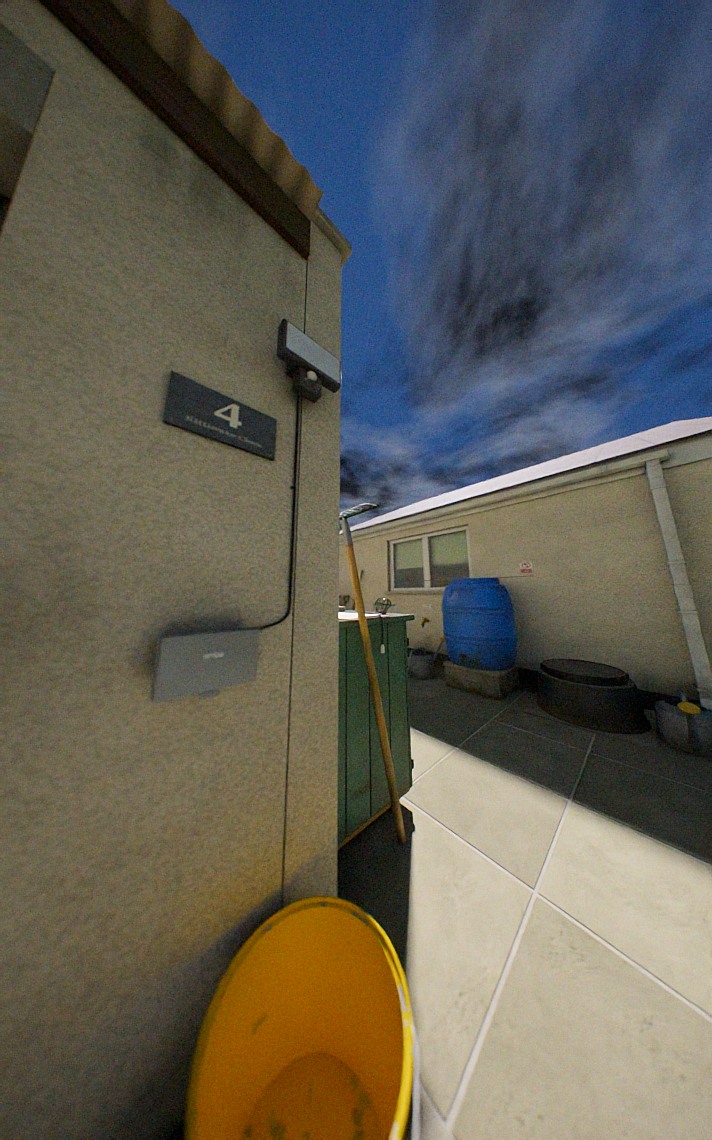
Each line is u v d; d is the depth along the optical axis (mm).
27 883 329
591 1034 462
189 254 581
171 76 589
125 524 442
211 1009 376
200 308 581
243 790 502
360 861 764
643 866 746
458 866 748
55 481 395
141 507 460
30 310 403
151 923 395
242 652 475
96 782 379
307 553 676
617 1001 499
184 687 411
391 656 1009
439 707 1795
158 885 406
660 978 529
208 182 638
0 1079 298
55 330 418
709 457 1670
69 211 452
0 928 312
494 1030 467
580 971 539
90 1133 333
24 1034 312
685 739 1285
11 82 426
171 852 422
